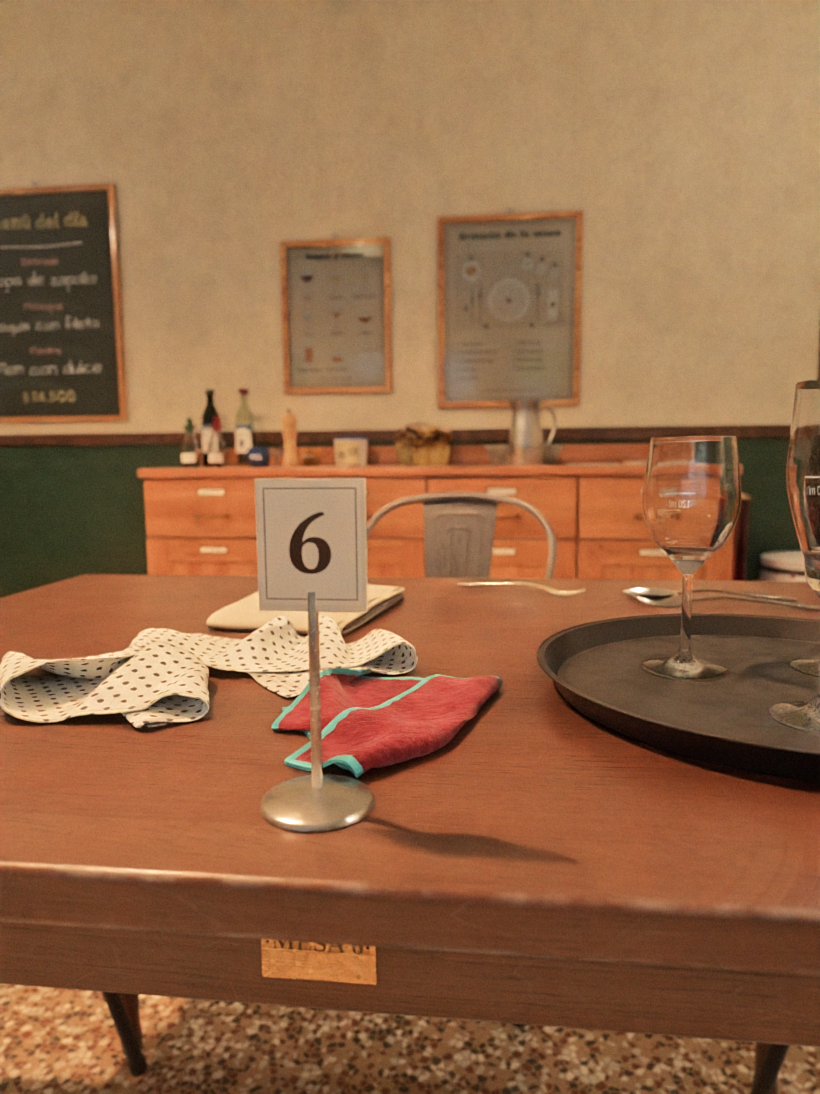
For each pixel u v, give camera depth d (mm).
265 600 364
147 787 398
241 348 2749
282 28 2595
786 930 286
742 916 287
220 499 2317
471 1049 1167
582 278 2584
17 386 2858
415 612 845
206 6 2615
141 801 381
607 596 933
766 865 317
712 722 476
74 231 2757
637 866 317
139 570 2900
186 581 1074
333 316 2689
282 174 2655
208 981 390
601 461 2627
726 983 358
